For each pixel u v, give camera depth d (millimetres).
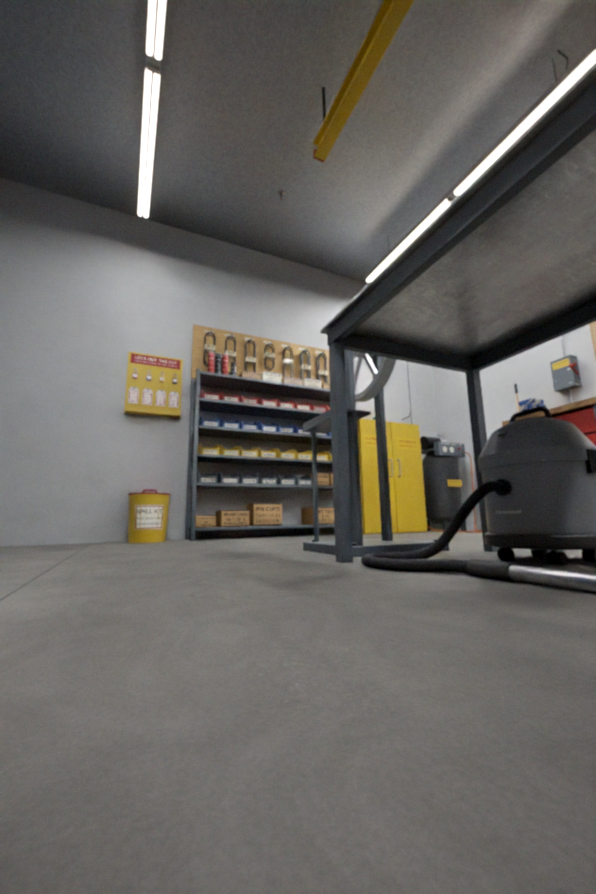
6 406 2931
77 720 283
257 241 3995
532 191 852
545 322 1431
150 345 3475
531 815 185
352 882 152
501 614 565
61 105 2664
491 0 2166
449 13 2218
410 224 3806
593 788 202
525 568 804
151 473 3282
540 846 167
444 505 4027
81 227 3406
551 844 168
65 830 181
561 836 172
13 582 983
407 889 149
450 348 1635
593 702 294
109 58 2401
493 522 1235
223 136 2900
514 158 767
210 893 149
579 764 222
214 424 3289
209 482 3182
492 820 182
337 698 309
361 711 288
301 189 3378
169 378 3478
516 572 815
